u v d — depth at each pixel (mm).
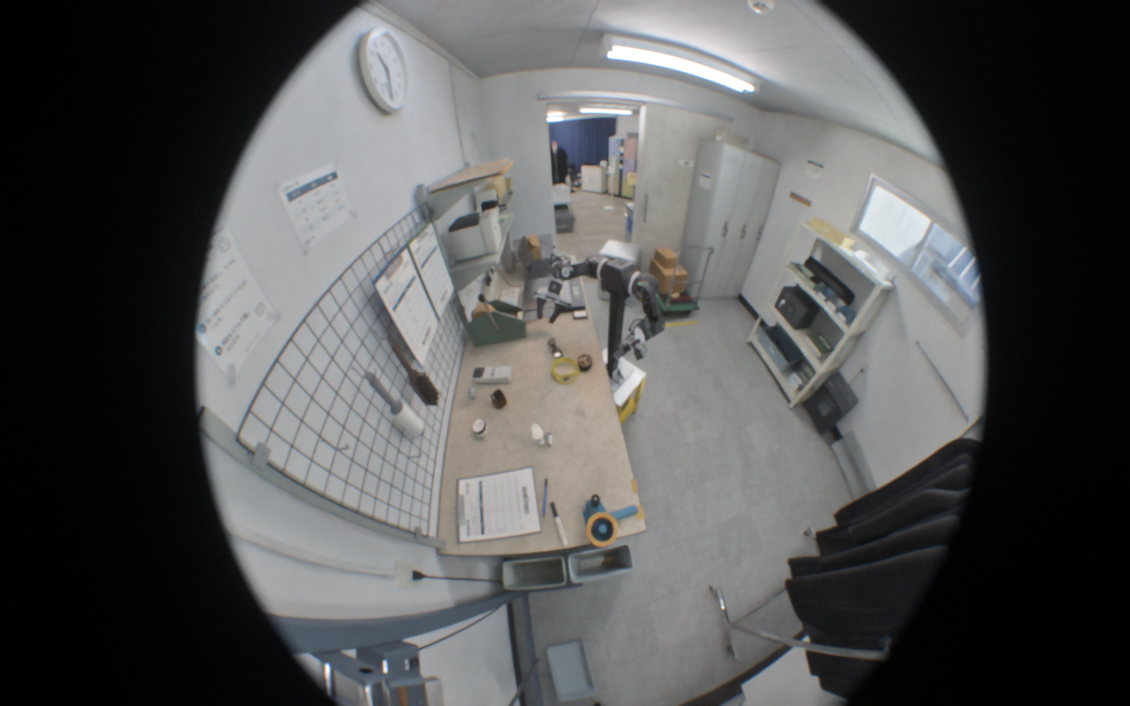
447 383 993
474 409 989
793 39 330
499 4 395
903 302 853
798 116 1253
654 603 1092
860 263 1014
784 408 1938
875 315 1139
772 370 2146
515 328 1209
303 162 193
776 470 1567
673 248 2953
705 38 630
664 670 805
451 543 637
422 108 628
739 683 586
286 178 164
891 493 519
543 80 1442
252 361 149
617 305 1185
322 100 170
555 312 902
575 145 6615
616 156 5730
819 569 554
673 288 2765
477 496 751
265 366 178
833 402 1528
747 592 1041
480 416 968
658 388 2137
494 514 716
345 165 326
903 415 900
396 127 498
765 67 696
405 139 571
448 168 1005
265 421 167
